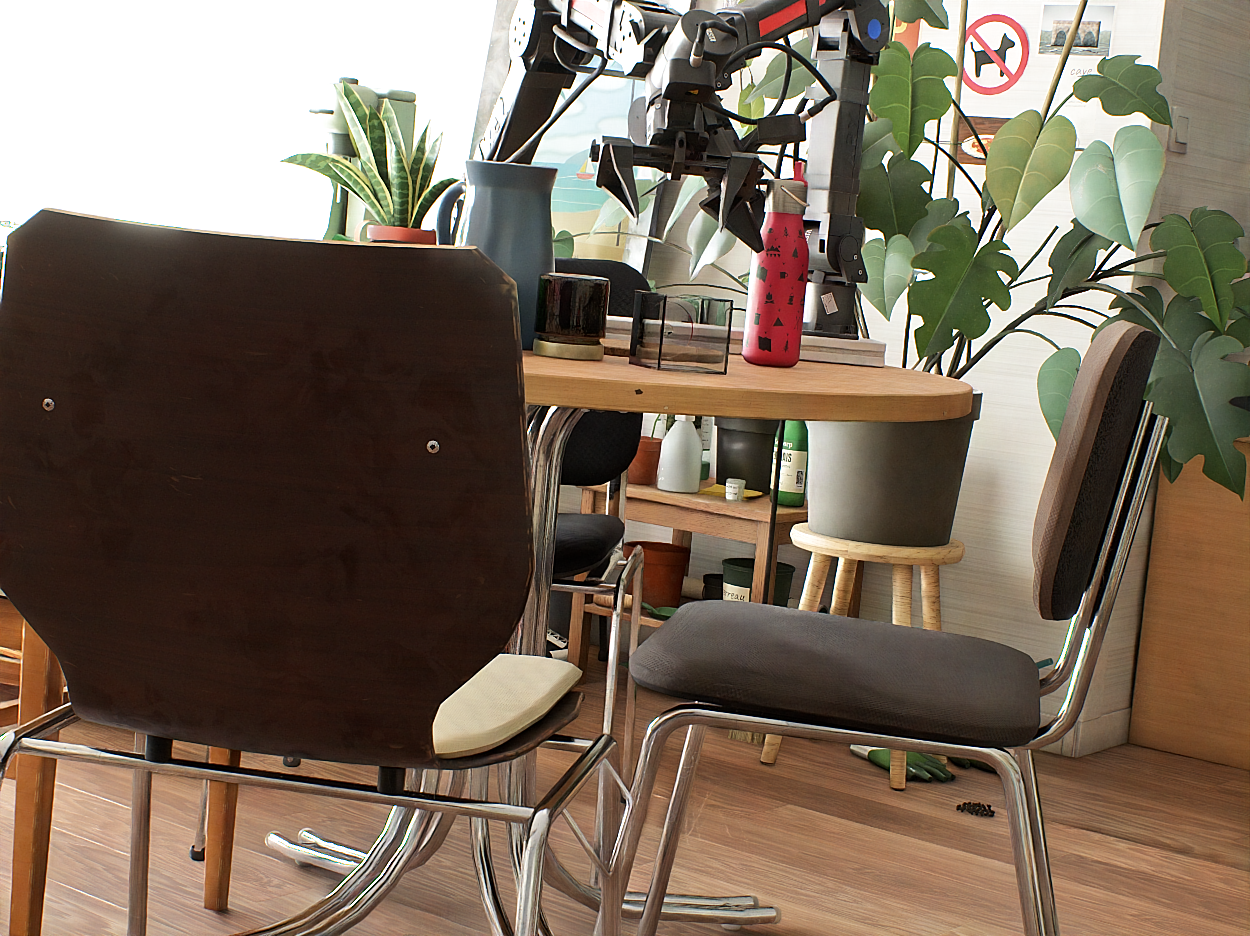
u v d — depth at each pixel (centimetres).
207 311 158.3
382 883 243.6
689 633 224.2
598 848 280.5
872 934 279.1
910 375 251.2
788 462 398.0
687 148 211.6
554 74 243.8
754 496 407.6
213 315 158.3
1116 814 354.0
